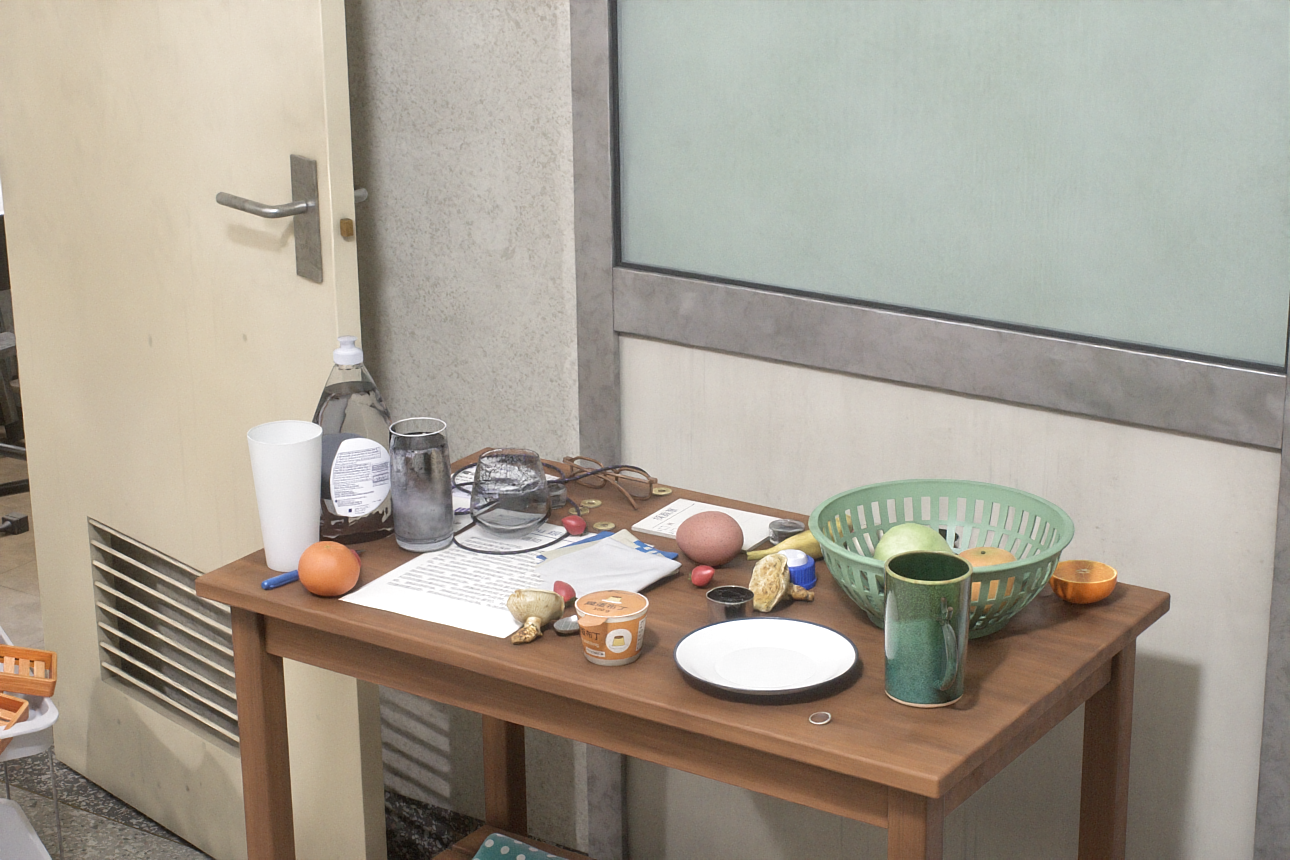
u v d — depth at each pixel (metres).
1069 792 2.944
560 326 3.226
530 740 3.450
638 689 2.450
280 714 2.799
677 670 2.491
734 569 2.743
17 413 5.598
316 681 3.306
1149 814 2.891
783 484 3.053
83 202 3.484
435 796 3.583
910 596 2.364
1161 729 2.852
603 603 2.504
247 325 3.238
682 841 3.298
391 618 2.626
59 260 3.572
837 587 2.691
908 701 2.401
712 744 2.441
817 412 2.997
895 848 2.339
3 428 5.542
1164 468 2.762
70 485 3.700
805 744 2.334
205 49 3.167
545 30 3.113
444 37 3.205
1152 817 2.890
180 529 3.485
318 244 3.068
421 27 3.221
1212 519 2.746
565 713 2.537
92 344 3.555
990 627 2.565
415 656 2.633
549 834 3.478
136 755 3.734
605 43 3.009
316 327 3.119
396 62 3.260
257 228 3.169
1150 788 2.881
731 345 3.027
